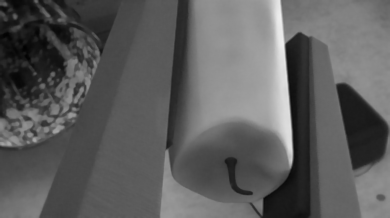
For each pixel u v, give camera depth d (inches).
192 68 5.26
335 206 5.14
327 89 5.71
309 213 5.09
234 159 5.17
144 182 4.42
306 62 5.77
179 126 5.15
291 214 5.10
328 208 5.10
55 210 4.42
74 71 20.49
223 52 5.23
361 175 19.60
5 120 20.28
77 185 4.34
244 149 5.12
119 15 5.48
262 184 5.30
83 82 20.27
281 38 5.54
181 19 5.31
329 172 5.27
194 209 21.09
